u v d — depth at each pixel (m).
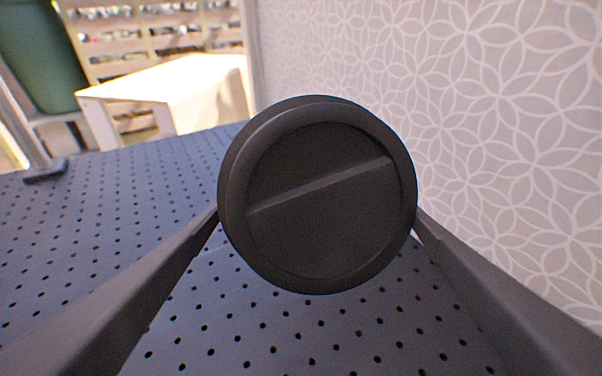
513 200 0.239
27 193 0.481
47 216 0.427
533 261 0.239
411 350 0.249
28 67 2.158
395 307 0.283
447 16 0.244
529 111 0.211
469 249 0.088
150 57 2.415
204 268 0.333
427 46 0.269
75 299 0.306
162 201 0.446
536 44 0.196
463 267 0.082
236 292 0.305
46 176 0.517
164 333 0.271
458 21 0.237
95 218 0.418
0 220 0.423
